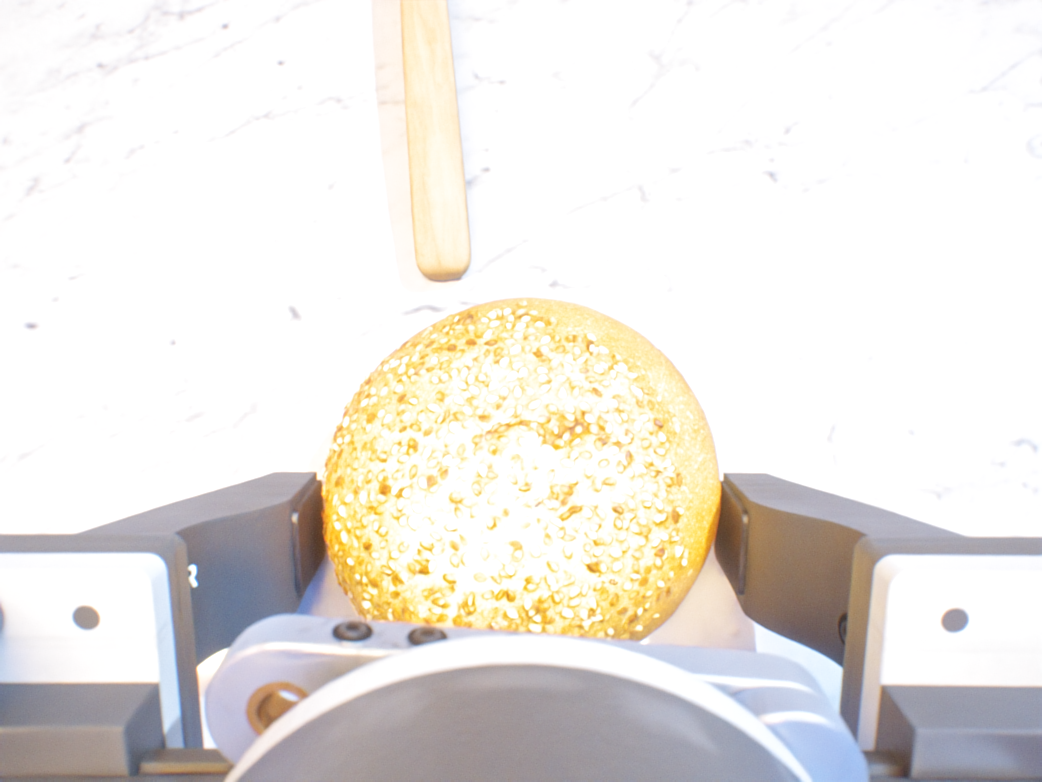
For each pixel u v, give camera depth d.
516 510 0.137
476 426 0.142
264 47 0.203
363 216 0.192
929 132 0.194
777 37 0.201
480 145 0.195
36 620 0.090
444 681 0.060
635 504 0.141
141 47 0.204
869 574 0.094
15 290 0.189
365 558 0.144
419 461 0.141
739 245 0.188
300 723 0.063
